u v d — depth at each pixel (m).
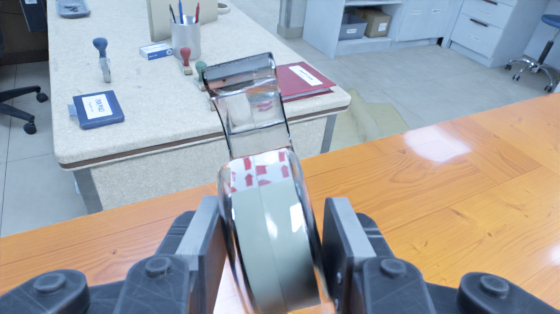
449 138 0.604
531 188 0.518
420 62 3.284
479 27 3.315
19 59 2.452
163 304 0.061
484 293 0.066
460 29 3.490
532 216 0.469
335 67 2.977
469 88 2.938
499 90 2.976
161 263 0.070
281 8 3.313
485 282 0.067
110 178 0.714
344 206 0.105
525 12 3.137
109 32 1.079
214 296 0.092
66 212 1.482
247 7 4.087
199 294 0.080
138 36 1.076
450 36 3.613
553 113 0.728
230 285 0.345
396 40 3.375
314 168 0.502
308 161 0.513
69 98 0.763
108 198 0.740
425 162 0.541
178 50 0.957
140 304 0.060
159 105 0.777
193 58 0.978
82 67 0.882
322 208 0.441
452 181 0.511
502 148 0.597
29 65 2.467
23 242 0.357
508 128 0.655
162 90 0.831
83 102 0.729
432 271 0.383
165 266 0.069
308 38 3.357
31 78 2.327
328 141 0.984
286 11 3.247
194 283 0.075
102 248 0.362
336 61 3.082
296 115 0.841
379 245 0.092
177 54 0.967
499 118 0.683
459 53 3.611
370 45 3.315
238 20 1.289
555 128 0.676
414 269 0.073
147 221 0.396
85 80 0.832
